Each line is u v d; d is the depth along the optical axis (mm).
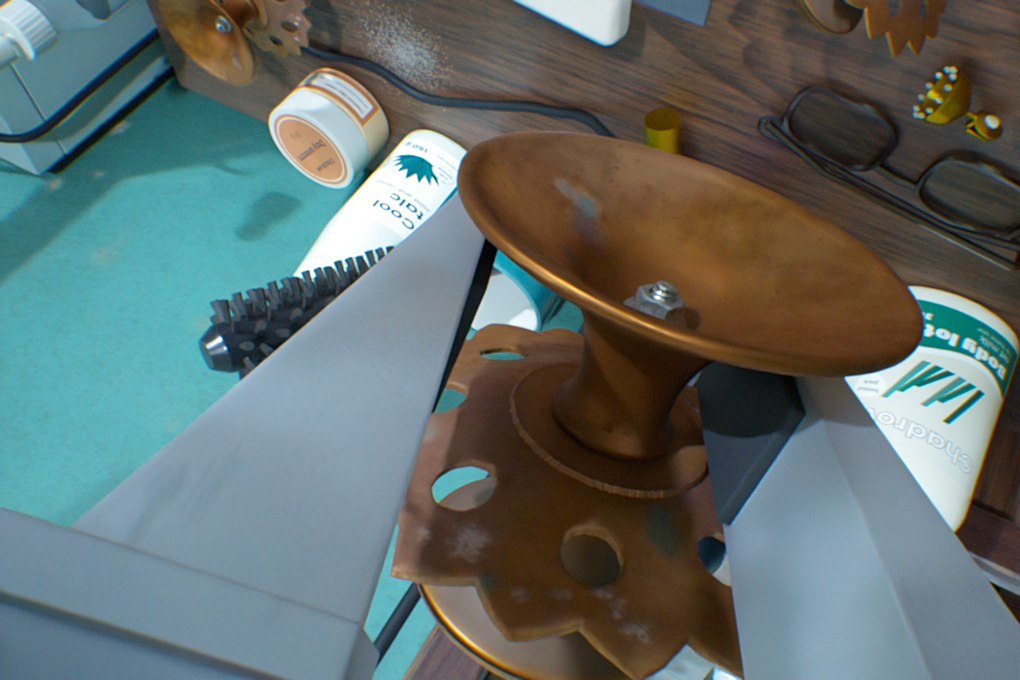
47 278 621
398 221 546
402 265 93
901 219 454
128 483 54
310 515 58
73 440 555
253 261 631
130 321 603
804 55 412
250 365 432
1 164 676
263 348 435
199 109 710
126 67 676
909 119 411
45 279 620
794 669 87
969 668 72
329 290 464
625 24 350
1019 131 390
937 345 453
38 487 539
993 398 448
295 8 499
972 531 480
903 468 98
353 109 578
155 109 710
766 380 114
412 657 487
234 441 61
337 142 570
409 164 566
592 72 482
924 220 423
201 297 614
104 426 560
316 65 597
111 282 620
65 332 597
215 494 56
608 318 91
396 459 66
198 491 56
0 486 539
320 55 577
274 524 56
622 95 483
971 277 460
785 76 425
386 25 534
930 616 76
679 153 479
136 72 686
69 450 552
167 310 608
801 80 423
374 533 59
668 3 423
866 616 79
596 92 491
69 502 534
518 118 537
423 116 580
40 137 636
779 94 434
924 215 425
